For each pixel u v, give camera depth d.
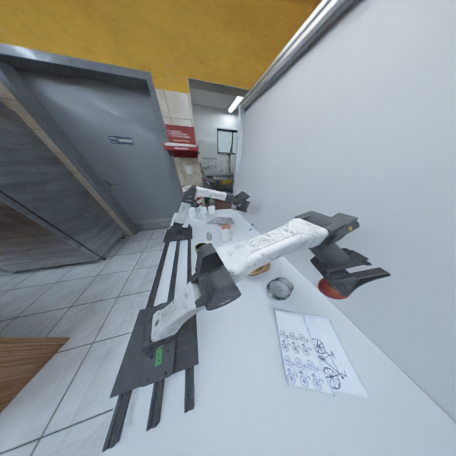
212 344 0.337
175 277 0.520
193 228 0.952
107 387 0.605
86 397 0.578
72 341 0.757
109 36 0.744
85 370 0.653
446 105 0.194
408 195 0.245
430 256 0.234
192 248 0.723
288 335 0.349
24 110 0.858
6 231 0.841
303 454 0.210
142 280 1.165
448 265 0.218
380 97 0.256
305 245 0.191
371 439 0.223
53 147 1.020
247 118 0.776
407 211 0.250
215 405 0.251
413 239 0.249
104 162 1.273
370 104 0.271
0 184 0.716
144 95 1.018
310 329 0.369
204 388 0.270
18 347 0.576
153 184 1.552
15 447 0.474
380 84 0.253
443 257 0.221
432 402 0.261
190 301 0.197
